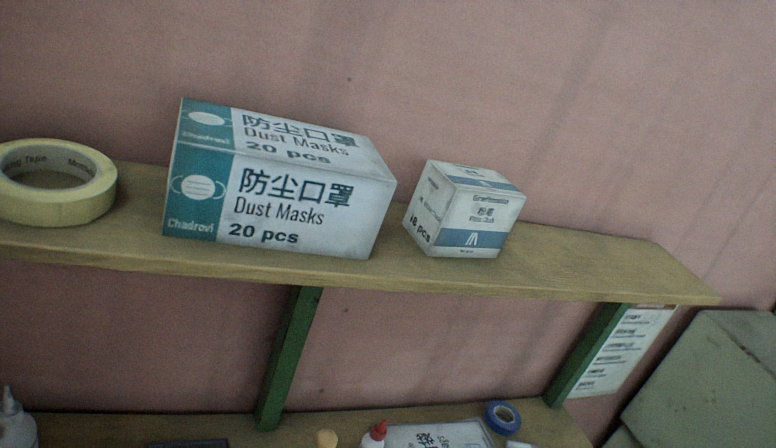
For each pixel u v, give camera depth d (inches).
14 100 16.71
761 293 47.71
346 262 18.53
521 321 34.35
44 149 16.05
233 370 27.54
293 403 30.74
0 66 15.95
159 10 17.09
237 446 26.93
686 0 24.93
